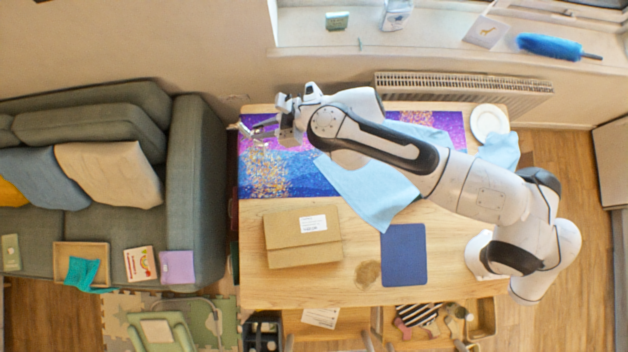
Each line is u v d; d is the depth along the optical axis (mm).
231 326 1795
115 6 804
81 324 1795
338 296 1113
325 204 1160
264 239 1143
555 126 1922
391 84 1249
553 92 1241
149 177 1275
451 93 1277
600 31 1131
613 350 1740
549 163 1937
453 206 557
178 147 1332
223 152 1705
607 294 1800
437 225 1147
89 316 1804
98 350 1772
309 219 1112
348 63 1240
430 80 1244
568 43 1042
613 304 1789
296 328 1372
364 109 684
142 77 1255
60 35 884
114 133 1134
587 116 1739
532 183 544
